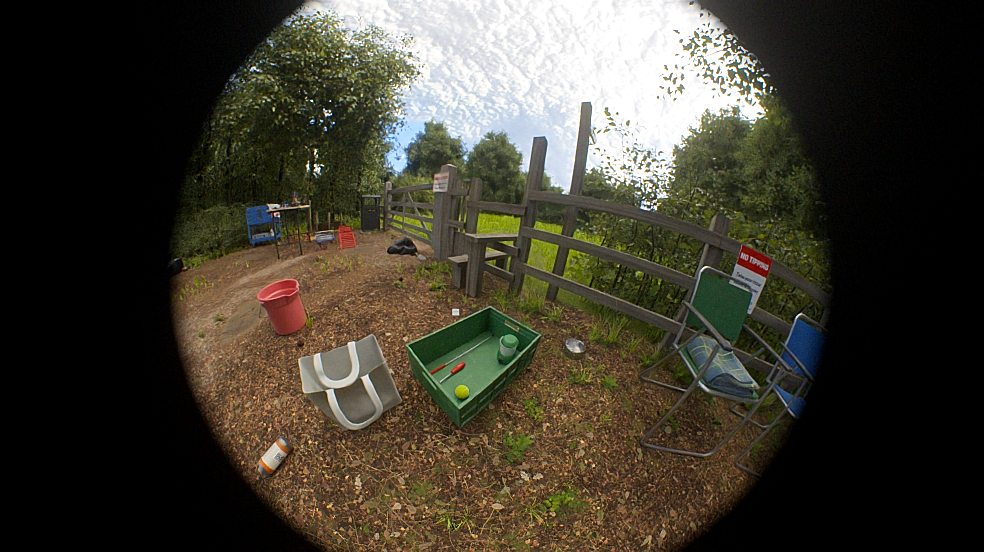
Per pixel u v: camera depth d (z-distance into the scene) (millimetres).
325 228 3579
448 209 2321
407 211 8551
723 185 4728
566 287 1360
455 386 730
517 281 1718
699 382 334
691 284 742
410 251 2567
